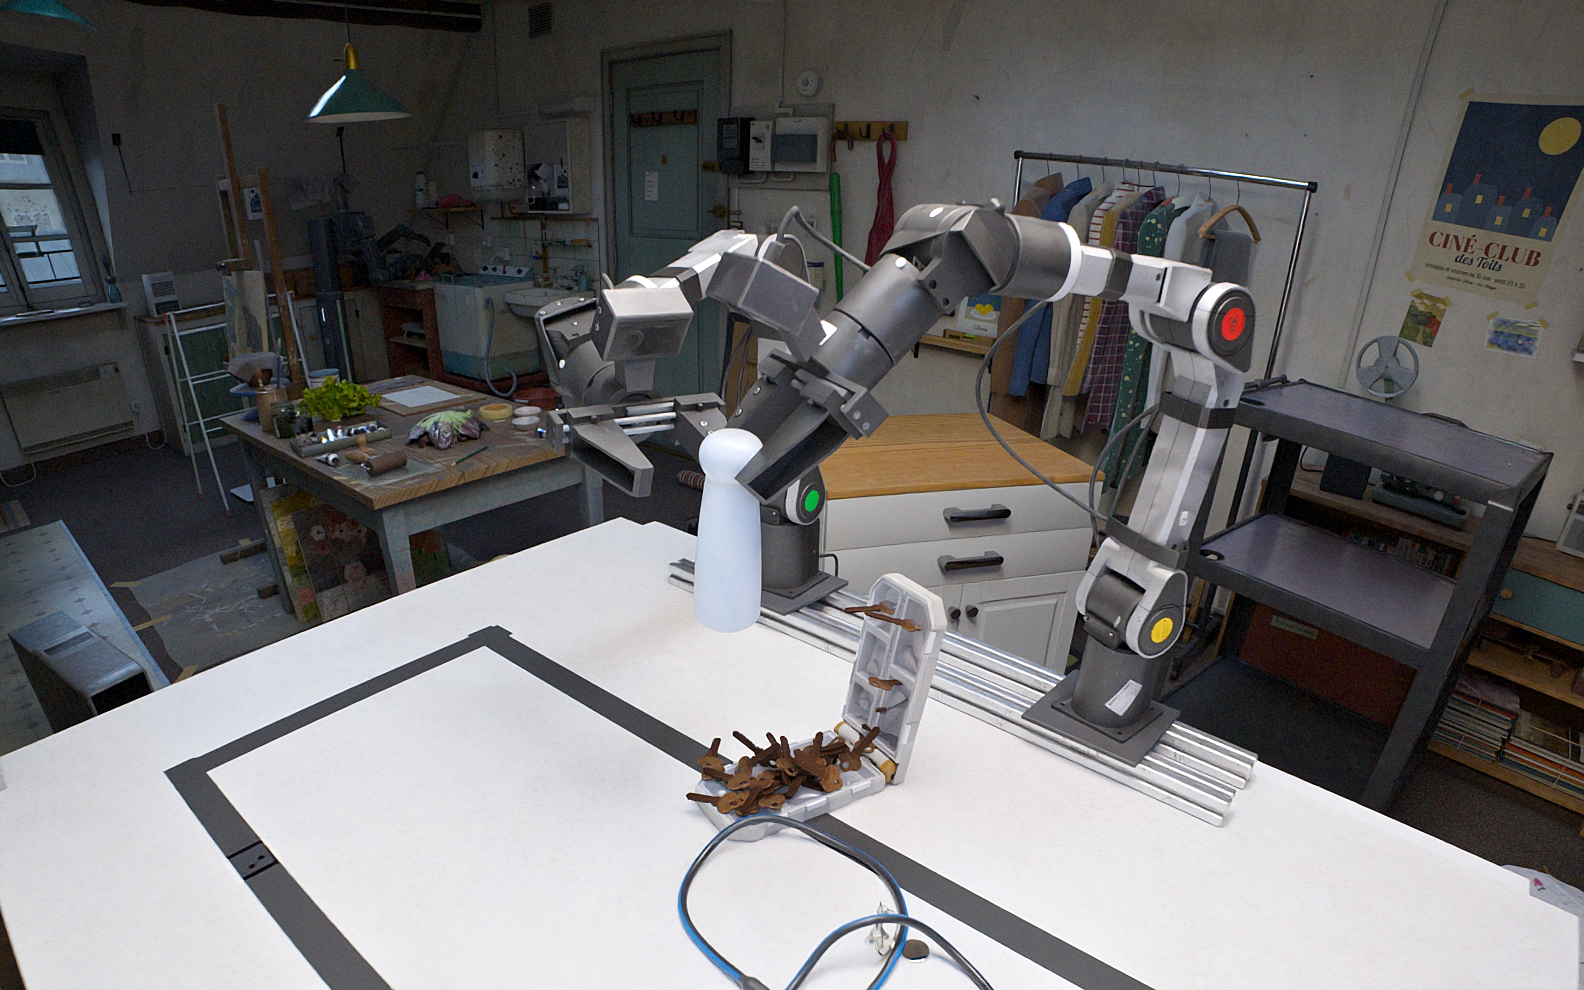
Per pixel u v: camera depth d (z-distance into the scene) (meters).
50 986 0.575
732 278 0.518
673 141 3.847
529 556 1.275
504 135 4.366
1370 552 2.145
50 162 4.013
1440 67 1.962
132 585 3.216
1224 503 2.928
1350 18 2.040
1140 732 0.874
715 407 0.703
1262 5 2.161
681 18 3.497
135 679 1.752
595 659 1.026
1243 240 2.333
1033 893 0.727
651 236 4.197
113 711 0.894
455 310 4.804
